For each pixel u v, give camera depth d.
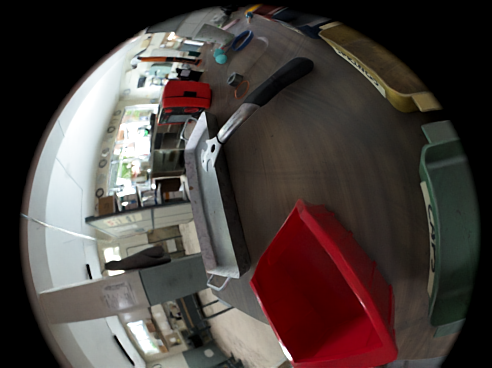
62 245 1.080
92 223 1.054
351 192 0.108
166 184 3.145
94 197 2.980
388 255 0.088
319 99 0.097
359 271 0.073
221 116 0.241
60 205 1.007
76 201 1.727
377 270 0.091
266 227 0.207
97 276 2.593
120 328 2.828
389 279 0.087
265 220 0.206
